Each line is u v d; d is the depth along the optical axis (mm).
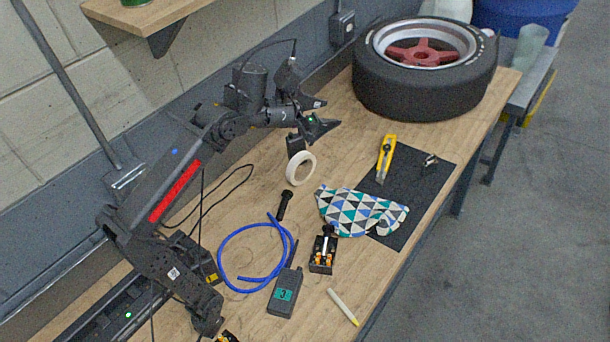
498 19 2336
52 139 827
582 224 2084
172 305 975
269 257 1050
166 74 990
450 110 1321
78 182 914
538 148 2498
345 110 1471
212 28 1050
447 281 1917
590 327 1720
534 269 1927
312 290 974
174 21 720
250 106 669
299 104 732
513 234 2073
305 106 798
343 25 1462
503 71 1567
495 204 2218
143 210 588
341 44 1521
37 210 863
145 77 945
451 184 1190
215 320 867
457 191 2049
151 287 651
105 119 905
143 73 937
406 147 1300
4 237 829
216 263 1050
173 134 1088
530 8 2210
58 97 802
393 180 1202
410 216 1103
